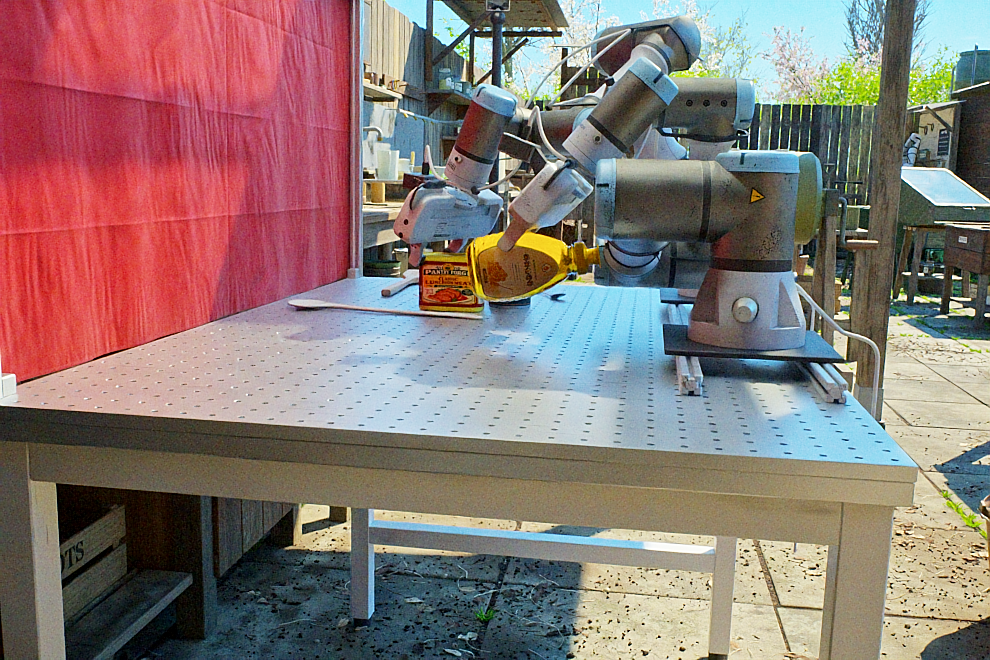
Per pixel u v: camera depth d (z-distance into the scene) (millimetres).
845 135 11750
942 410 3893
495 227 1750
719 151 1190
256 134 1376
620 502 736
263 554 2266
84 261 976
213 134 1254
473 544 1848
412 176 1404
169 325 1158
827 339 3104
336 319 1308
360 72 1775
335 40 1712
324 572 2176
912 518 2620
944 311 6867
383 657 1801
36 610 836
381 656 1805
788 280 1018
